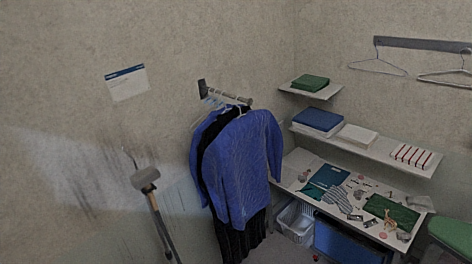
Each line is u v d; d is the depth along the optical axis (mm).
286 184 2368
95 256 1590
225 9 1729
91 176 1438
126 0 1310
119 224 1641
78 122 1318
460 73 1616
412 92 1842
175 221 1957
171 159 1773
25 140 1189
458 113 1709
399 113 1961
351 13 1900
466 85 1599
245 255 2338
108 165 1486
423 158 1800
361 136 2037
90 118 1351
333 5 1962
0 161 1149
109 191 1534
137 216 1715
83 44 1238
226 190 1640
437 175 1960
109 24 1289
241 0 1798
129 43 1378
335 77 2191
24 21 1074
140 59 1441
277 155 1923
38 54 1135
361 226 1939
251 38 1960
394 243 1803
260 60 2094
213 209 1885
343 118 2255
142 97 1510
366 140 1990
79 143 1349
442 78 1690
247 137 1666
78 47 1228
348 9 1902
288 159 2592
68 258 1479
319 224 2334
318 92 2105
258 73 2121
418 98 1832
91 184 1450
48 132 1241
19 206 1246
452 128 1767
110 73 1353
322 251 2463
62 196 1365
